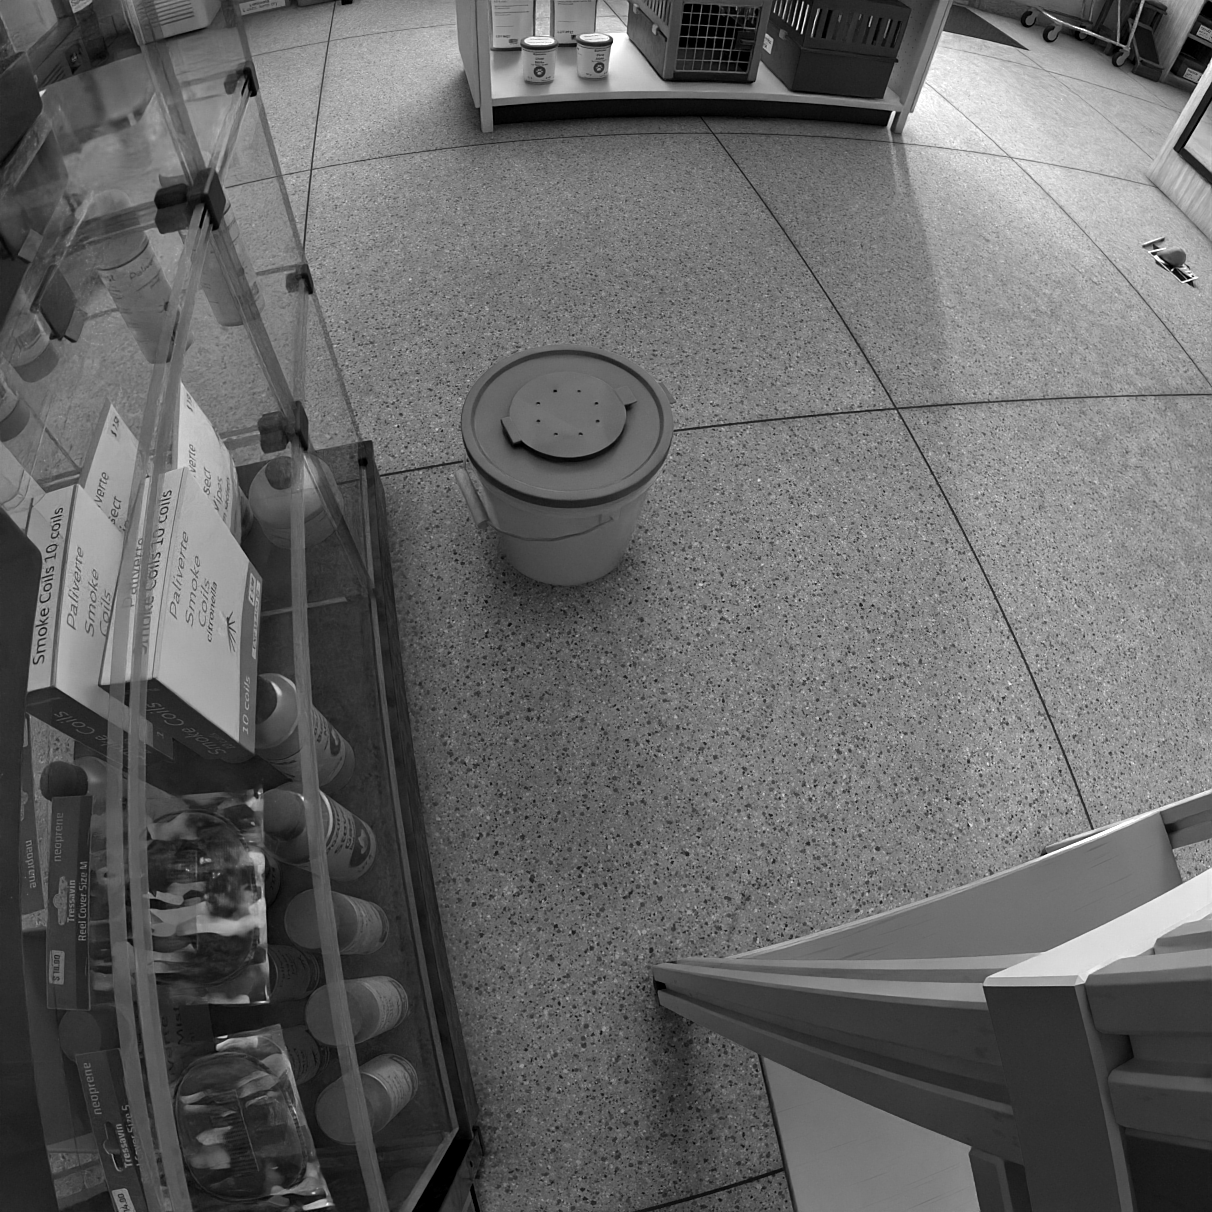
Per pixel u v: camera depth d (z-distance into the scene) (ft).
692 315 3.944
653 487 3.356
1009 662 3.050
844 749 2.828
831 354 3.879
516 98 4.684
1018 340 4.138
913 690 2.961
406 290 3.935
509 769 2.722
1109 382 4.060
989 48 7.453
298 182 4.514
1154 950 0.330
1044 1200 0.339
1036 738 2.886
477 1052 2.250
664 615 3.056
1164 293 4.759
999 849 2.657
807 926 2.505
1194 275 5.027
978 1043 0.478
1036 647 3.095
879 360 3.893
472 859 2.560
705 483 3.385
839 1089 0.777
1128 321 4.450
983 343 4.077
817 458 3.507
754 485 3.399
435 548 3.142
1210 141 4.972
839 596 3.149
